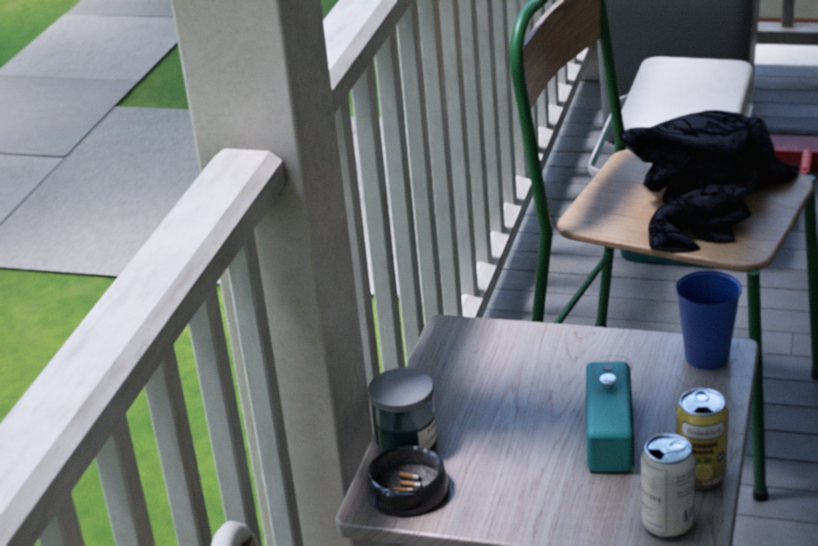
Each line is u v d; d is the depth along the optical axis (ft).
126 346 5.022
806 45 13.404
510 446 6.775
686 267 11.016
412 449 6.631
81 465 4.678
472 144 9.969
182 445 5.642
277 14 5.823
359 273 7.647
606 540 6.199
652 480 6.024
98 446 4.779
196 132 6.207
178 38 5.998
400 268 8.590
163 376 5.471
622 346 7.362
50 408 4.752
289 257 6.415
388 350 8.388
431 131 9.035
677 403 6.940
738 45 11.965
